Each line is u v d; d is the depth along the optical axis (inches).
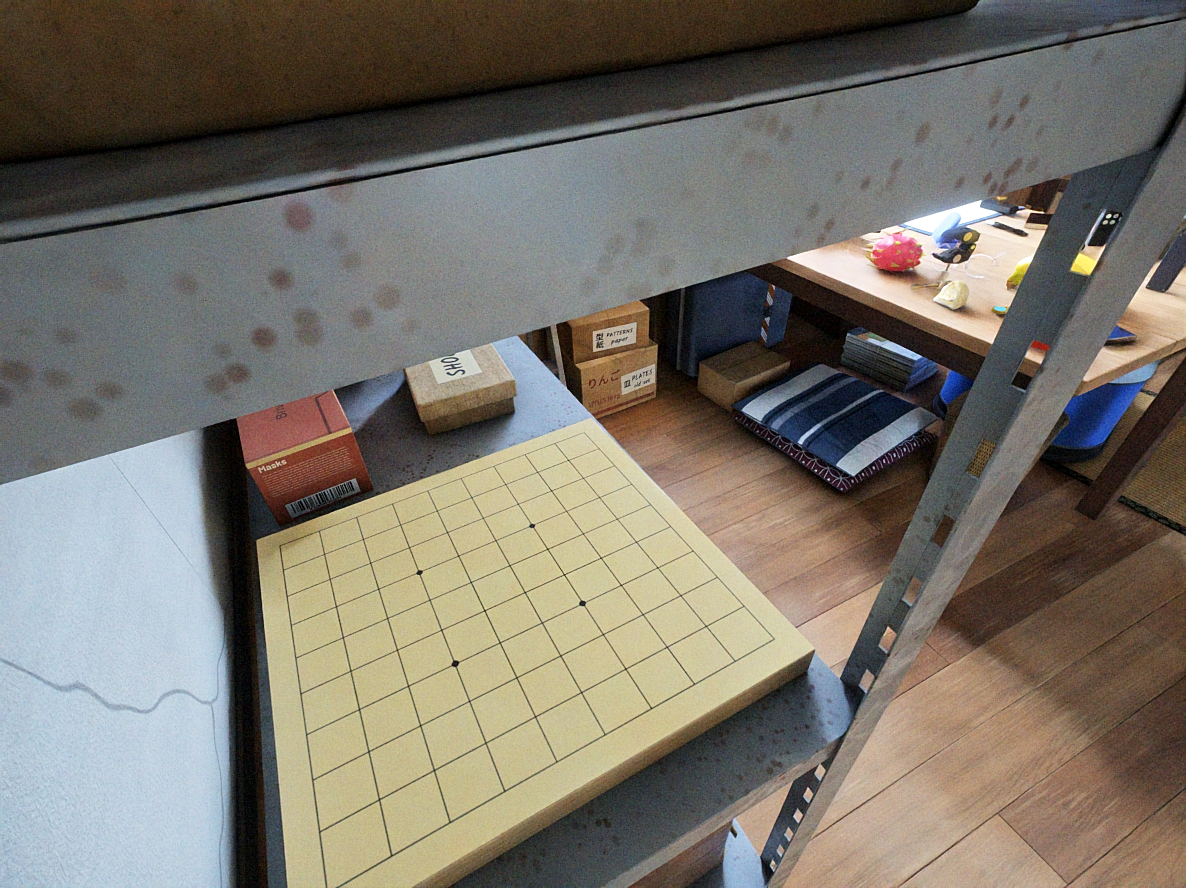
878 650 14.51
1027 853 41.58
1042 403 8.49
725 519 68.70
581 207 3.73
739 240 4.46
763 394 79.94
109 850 9.71
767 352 87.73
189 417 3.38
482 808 13.38
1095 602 56.58
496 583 18.48
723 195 4.17
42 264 2.71
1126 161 7.42
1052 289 8.56
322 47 4.09
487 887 13.11
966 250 47.64
